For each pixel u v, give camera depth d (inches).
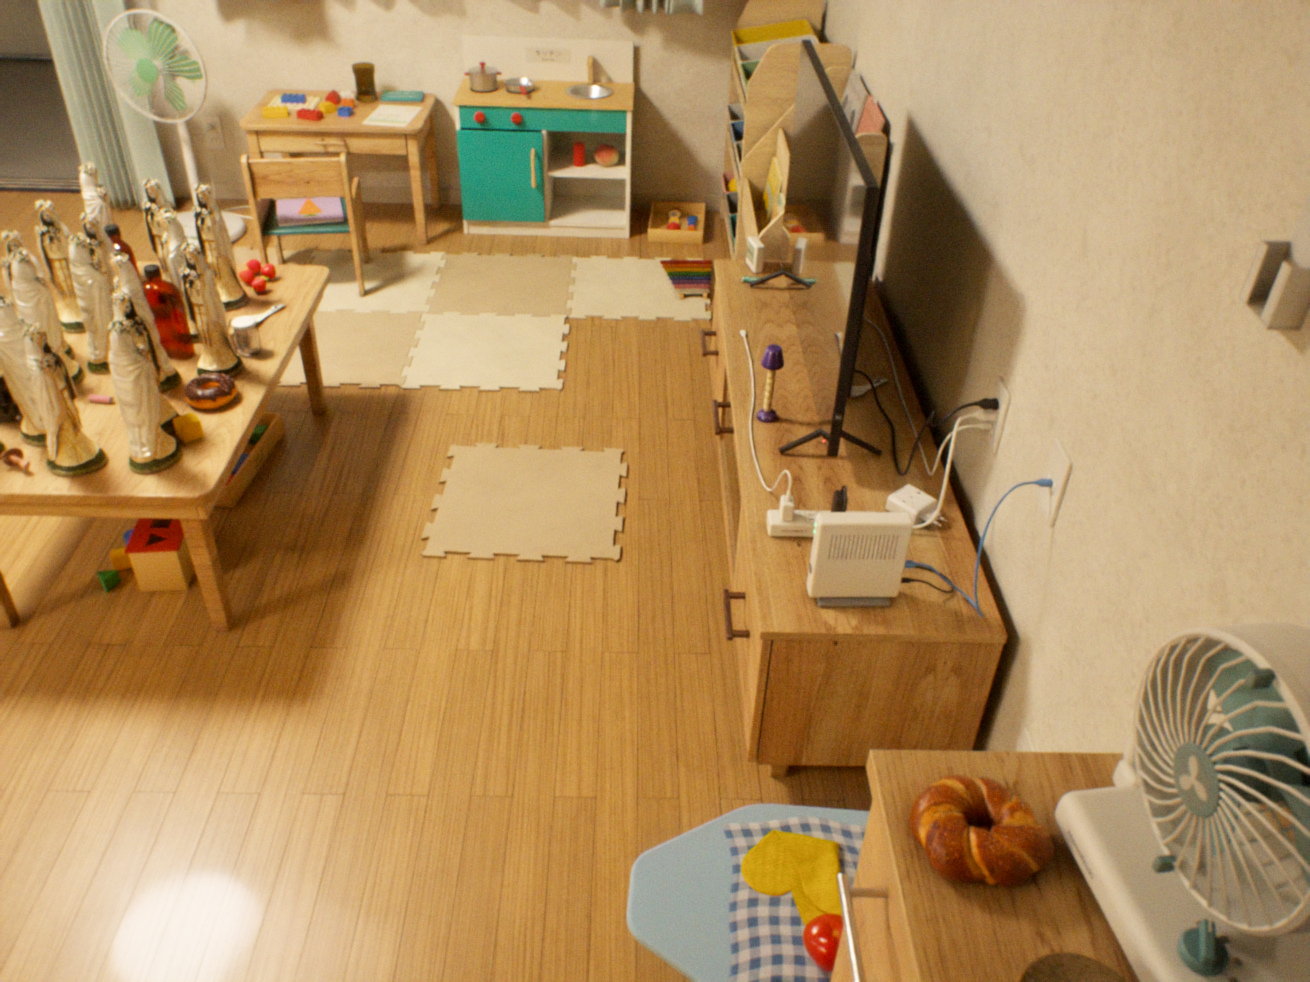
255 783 78.88
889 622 70.32
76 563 97.45
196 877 72.62
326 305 137.73
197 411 89.07
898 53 107.08
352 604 94.30
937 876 35.79
